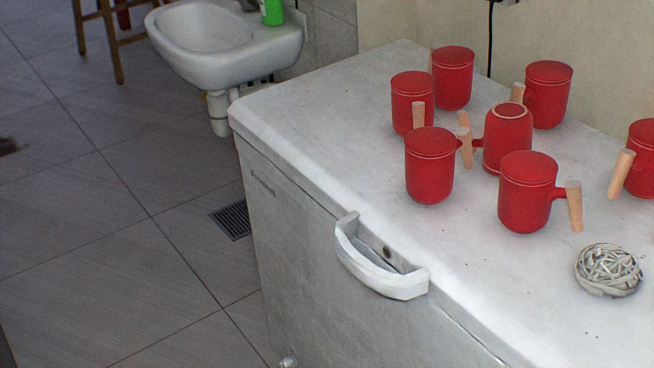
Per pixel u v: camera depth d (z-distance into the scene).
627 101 1.373
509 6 1.537
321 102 1.531
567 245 1.102
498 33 1.596
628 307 0.989
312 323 1.643
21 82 3.644
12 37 4.145
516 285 1.038
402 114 1.341
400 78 1.342
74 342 2.145
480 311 1.017
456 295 1.050
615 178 1.129
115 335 2.156
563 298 1.011
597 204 1.180
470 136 1.289
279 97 1.562
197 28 2.196
